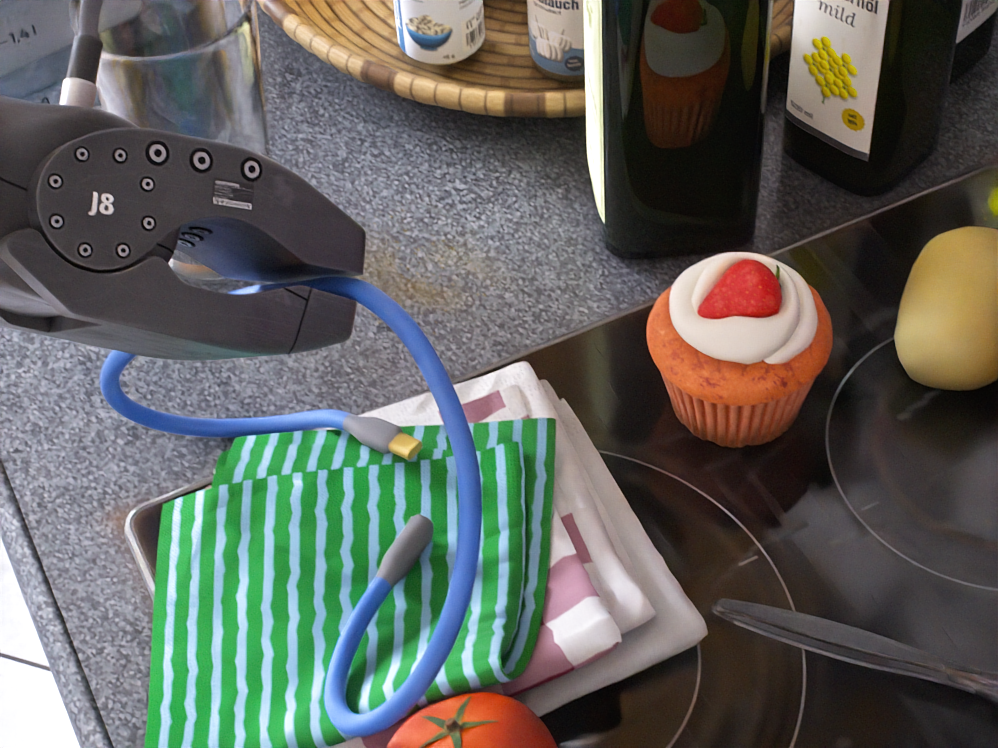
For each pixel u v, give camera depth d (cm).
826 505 75.7
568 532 73.8
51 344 84.5
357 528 74.0
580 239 87.1
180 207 59.7
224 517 75.4
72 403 82.1
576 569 71.9
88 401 82.1
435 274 86.1
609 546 73.3
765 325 73.4
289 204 62.0
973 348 76.2
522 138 91.8
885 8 79.1
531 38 92.6
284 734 67.9
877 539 74.5
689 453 77.9
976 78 92.9
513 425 76.7
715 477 77.0
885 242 85.2
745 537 74.9
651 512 76.0
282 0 95.7
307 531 74.1
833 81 83.9
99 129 59.6
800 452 77.6
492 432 76.8
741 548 74.6
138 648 73.5
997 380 79.5
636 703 70.2
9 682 174.0
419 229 88.1
